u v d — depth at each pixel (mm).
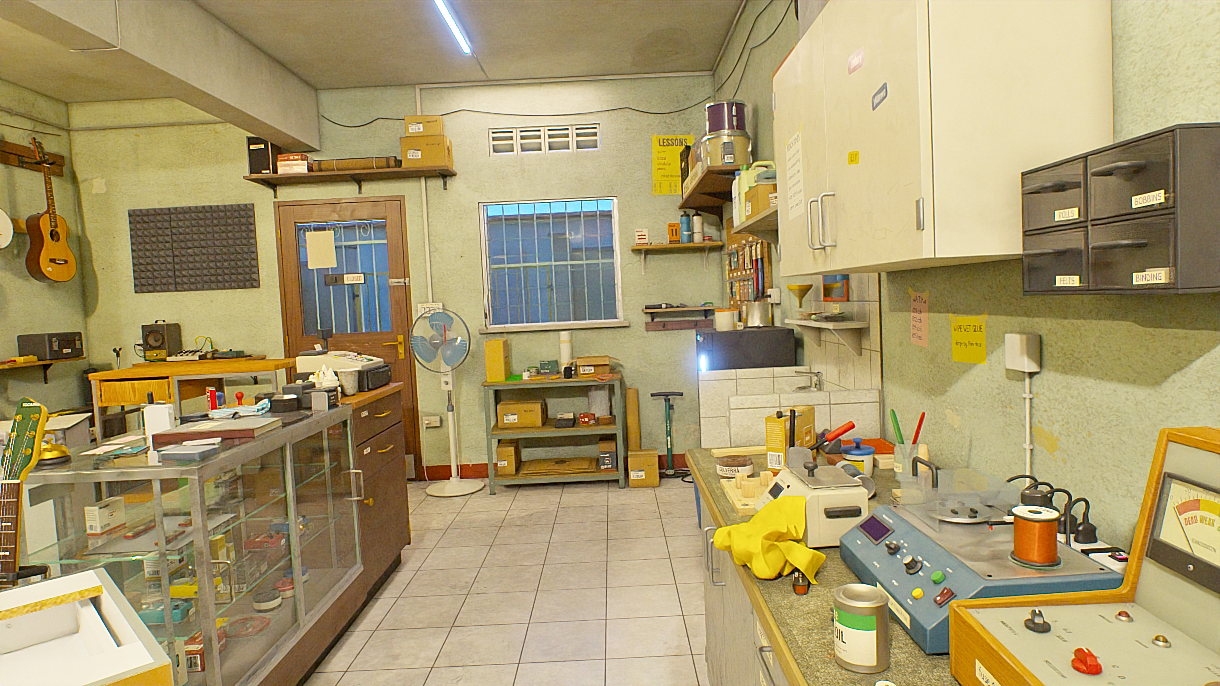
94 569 1228
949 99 1083
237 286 4961
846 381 2401
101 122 4905
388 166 4697
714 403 2828
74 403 4837
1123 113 1066
